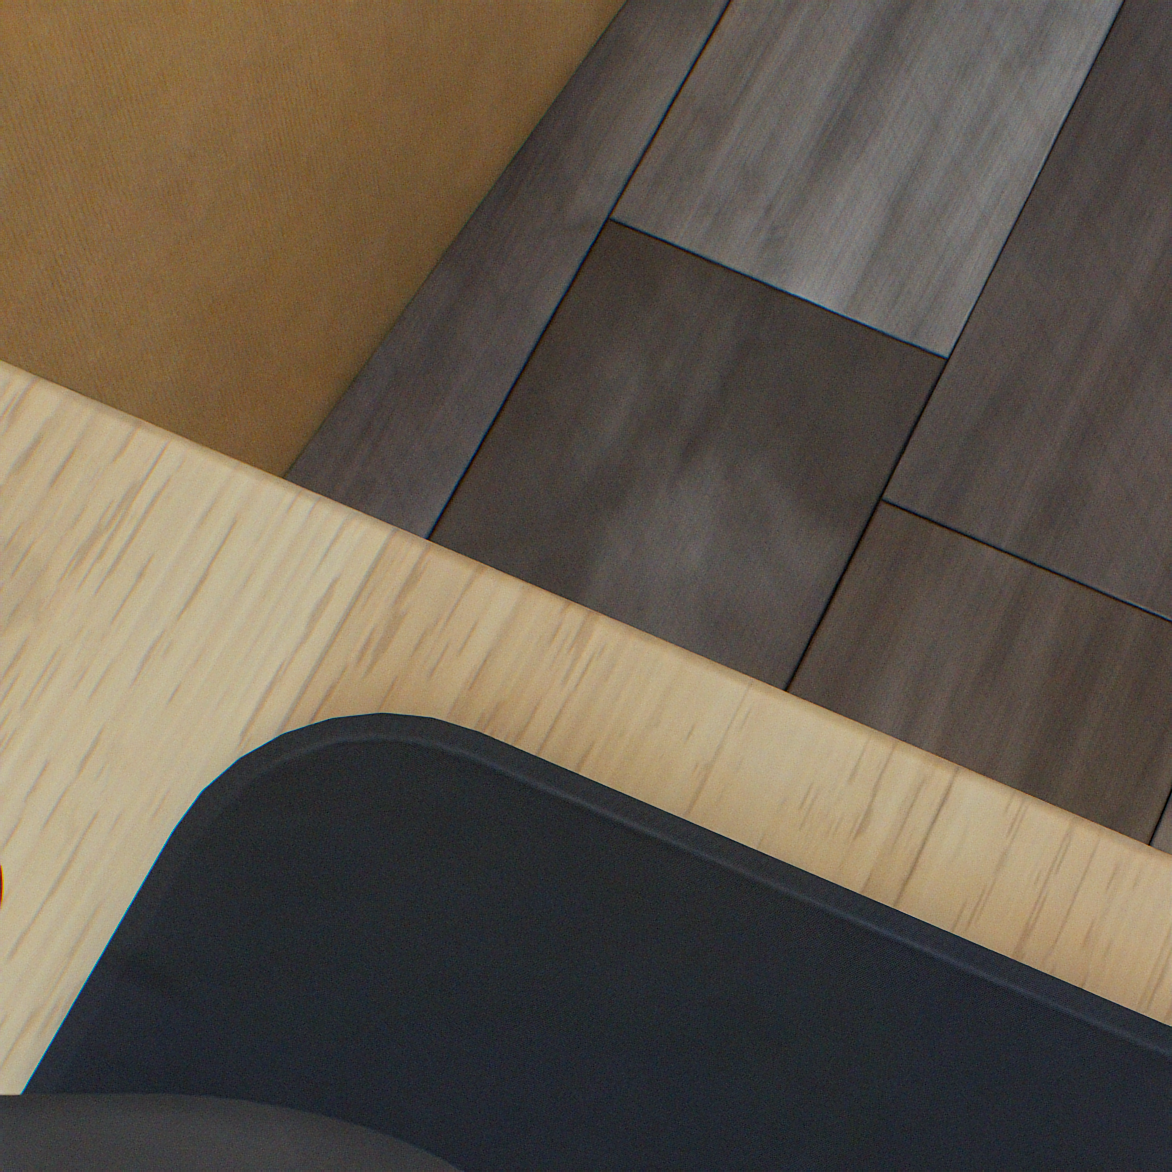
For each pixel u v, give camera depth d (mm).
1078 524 1213
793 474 1207
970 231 1261
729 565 1188
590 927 334
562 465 1197
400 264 1183
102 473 352
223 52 940
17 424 354
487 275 1226
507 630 351
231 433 1104
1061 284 1256
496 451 1196
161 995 326
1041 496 1216
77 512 350
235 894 331
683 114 1267
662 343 1223
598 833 339
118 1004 325
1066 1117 332
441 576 352
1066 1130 332
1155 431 1234
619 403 1210
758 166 1262
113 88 883
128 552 349
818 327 1235
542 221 1239
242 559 350
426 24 1085
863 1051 332
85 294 933
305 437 1179
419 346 1210
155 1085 322
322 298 1123
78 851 334
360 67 1048
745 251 1245
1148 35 1310
